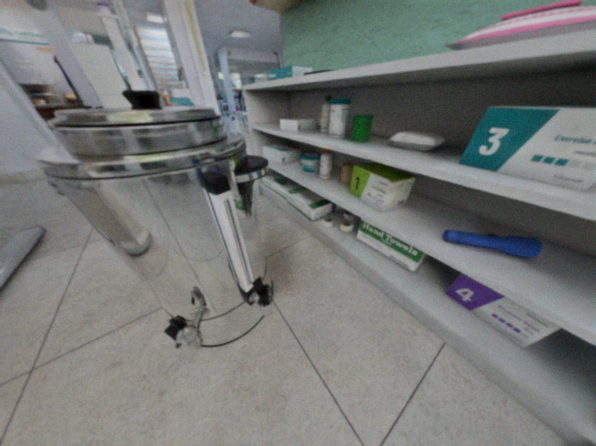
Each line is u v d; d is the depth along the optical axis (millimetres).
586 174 260
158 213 250
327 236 748
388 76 414
